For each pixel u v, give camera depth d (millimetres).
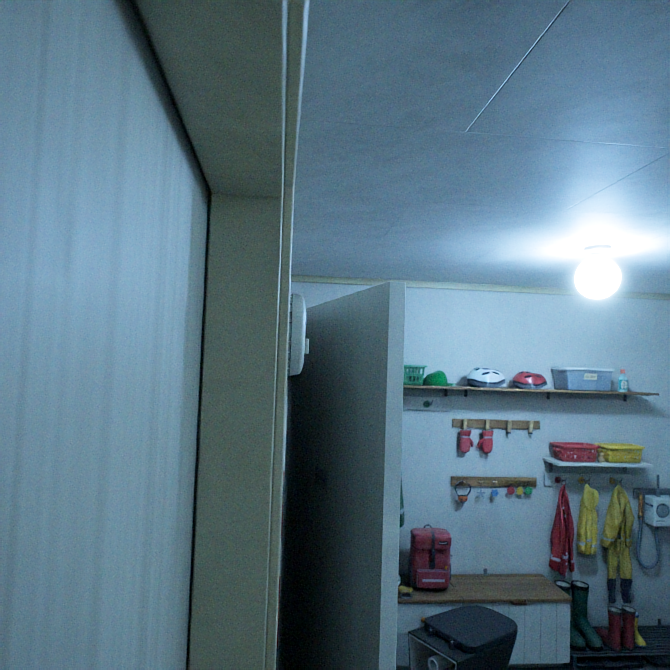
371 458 1210
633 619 3517
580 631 3642
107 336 265
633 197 1921
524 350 3909
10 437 173
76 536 234
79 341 229
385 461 1147
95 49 234
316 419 1594
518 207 2080
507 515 3833
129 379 307
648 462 3959
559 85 1198
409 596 3346
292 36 332
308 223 2412
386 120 1394
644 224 2252
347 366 1378
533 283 3784
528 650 3388
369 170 1747
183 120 412
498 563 3809
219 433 571
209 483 567
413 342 3829
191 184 480
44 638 205
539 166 1666
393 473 1152
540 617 3406
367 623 1186
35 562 195
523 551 3831
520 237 2532
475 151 1569
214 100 379
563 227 2338
